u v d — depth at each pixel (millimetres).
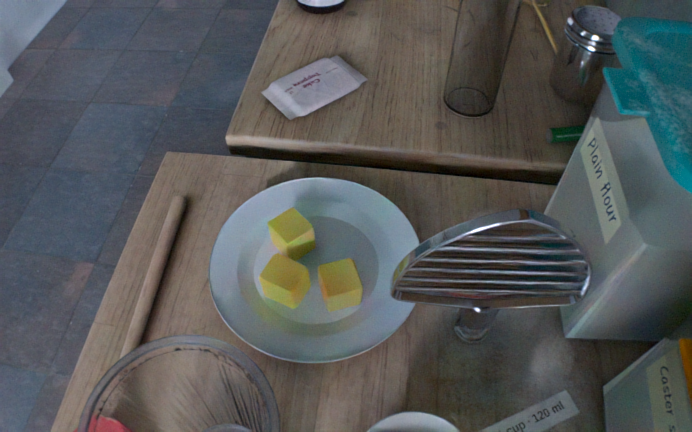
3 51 2022
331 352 340
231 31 2173
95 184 1640
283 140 484
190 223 424
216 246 392
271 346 343
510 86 531
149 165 1689
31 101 1920
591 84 484
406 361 349
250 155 506
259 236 406
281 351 340
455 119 499
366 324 354
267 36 591
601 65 465
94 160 1708
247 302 367
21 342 1292
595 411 323
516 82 535
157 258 389
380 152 479
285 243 375
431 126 493
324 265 362
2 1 1915
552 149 474
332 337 349
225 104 1871
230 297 367
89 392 334
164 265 392
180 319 370
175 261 401
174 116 1837
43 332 1312
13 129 1819
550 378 339
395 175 454
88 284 1406
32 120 1848
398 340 359
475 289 311
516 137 483
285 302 365
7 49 2045
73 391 335
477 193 441
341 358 335
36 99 1926
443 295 325
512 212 253
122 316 371
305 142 483
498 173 480
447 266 294
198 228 421
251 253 397
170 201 439
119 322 368
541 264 282
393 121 497
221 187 448
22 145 1763
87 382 339
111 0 2387
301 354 339
